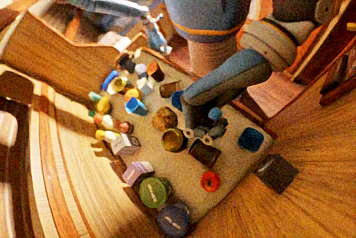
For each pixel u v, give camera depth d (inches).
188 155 17.95
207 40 22.22
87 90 27.59
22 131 15.58
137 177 15.38
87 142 18.58
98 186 13.25
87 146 17.85
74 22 33.84
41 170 8.60
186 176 17.22
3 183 9.32
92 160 15.96
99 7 15.53
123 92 22.02
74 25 33.30
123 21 53.69
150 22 24.03
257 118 14.59
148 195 15.02
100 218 10.04
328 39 21.04
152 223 14.34
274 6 4.37
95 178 13.88
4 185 9.33
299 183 4.97
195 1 16.14
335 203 2.34
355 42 4.92
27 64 14.63
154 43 28.42
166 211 13.66
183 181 17.16
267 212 5.58
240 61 5.53
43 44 15.00
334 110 5.43
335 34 18.06
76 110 22.83
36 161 8.72
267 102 45.15
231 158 15.75
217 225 9.47
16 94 15.43
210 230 9.62
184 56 66.52
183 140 14.90
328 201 2.67
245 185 12.13
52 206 7.02
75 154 14.16
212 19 17.83
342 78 5.14
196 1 16.06
